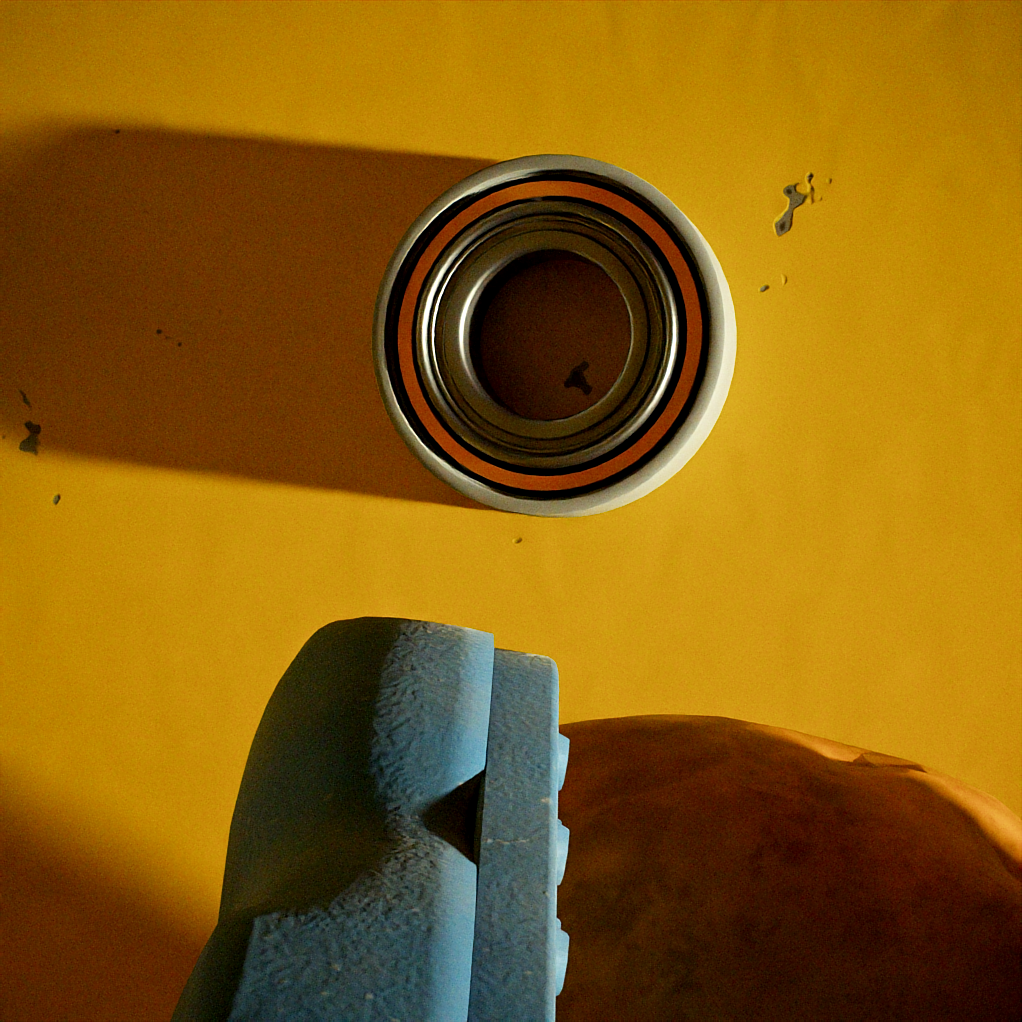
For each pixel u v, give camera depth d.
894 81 0.187
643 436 0.184
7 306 0.205
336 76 0.198
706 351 0.184
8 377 0.205
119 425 0.202
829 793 0.136
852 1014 0.125
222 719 0.199
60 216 0.204
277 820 0.097
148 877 0.200
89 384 0.203
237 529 0.199
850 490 0.186
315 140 0.198
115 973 0.200
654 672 0.190
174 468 0.201
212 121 0.201
